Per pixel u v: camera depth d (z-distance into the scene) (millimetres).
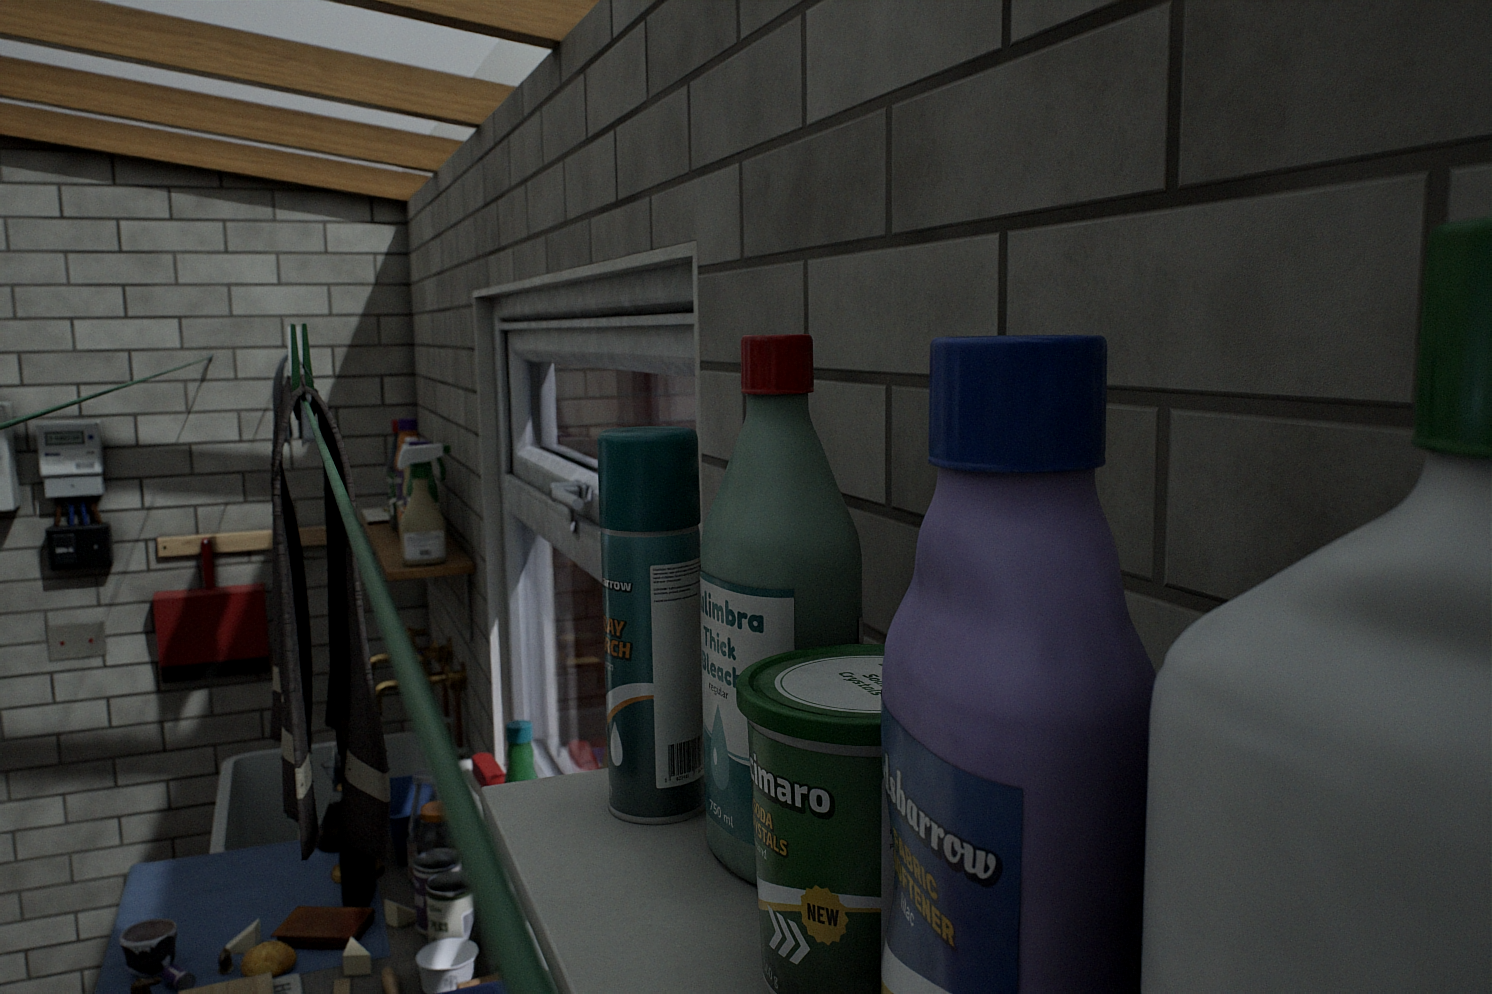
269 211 2872
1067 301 512
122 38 1684
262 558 2965
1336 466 386
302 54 1769
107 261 2763
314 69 1777
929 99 607
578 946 531
